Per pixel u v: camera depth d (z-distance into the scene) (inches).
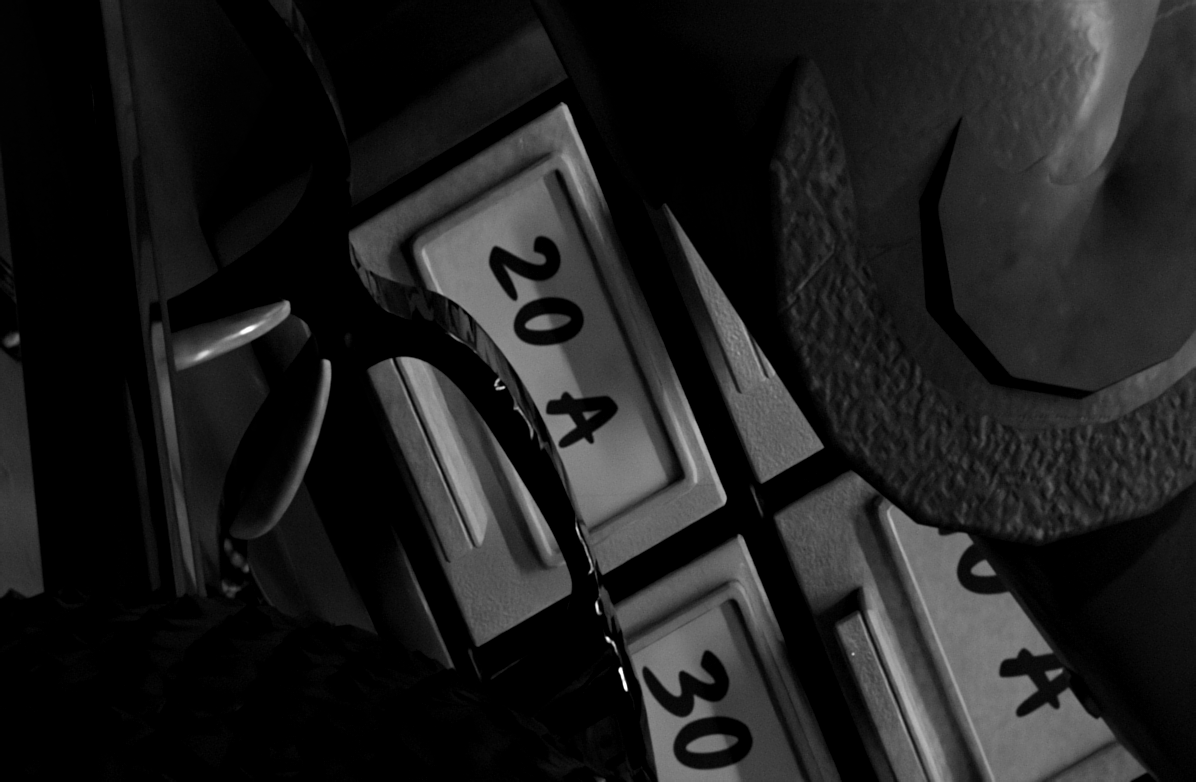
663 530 16.73
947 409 3.89
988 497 3.95
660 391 16.49
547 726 5.36
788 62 3.67
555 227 16.35
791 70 3.67
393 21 19.27
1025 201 3.76
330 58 19.38
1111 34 3.69
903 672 16.88
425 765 4.54
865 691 16.53
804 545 16.73
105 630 4.71
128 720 4.36
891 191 3.73
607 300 16.43
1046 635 4.56
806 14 3.61
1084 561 4.25
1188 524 4.18
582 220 16.30
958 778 17.01
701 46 3.70
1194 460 4.03
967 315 3.79
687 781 17.02
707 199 3.97
